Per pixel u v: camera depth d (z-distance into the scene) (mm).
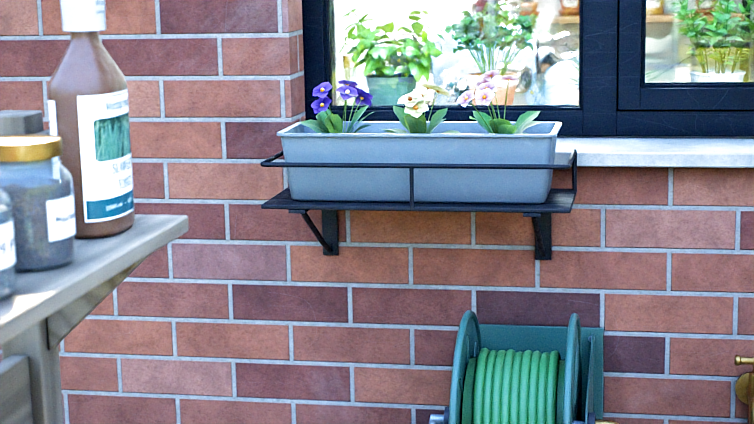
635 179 2359
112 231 1333
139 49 2488
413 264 2465
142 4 2470
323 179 2249
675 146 2365
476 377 2165
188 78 2480
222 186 2507
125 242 1307
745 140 2419
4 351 1441
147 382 2611
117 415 2636
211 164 2503
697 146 2359
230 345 2563
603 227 2385
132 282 2578
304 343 2534
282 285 2521
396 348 2501
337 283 2499
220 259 2535
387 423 2532
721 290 2367
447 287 2460
